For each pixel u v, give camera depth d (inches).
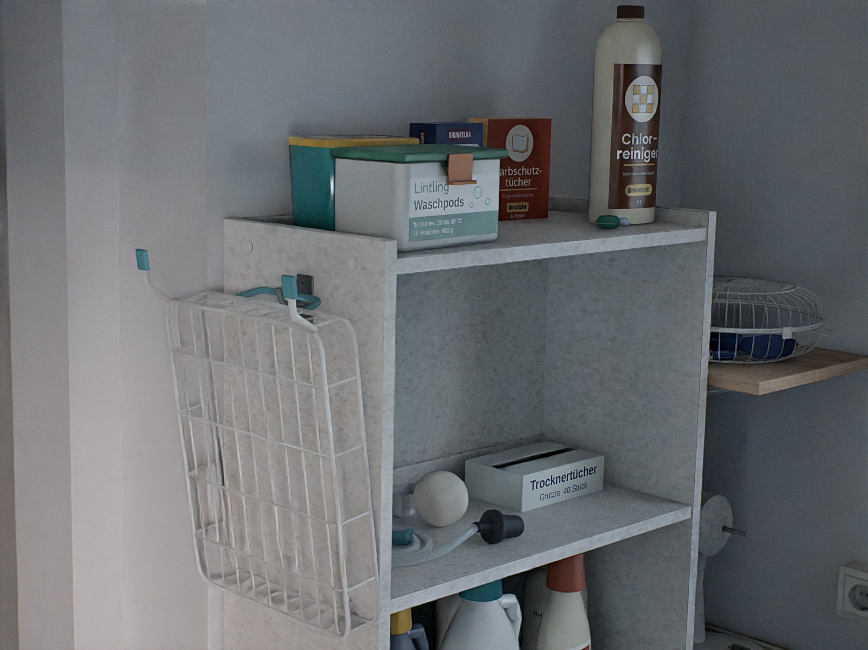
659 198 94.83
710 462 96.87
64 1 72.18
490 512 74.75
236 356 71.57
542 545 74.78
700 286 80.30
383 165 65.87
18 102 75.86
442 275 81.71
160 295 68.00
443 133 75.81
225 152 70.98
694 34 94.32
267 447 65.66
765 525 94.42
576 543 75.61
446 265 66.42
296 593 69.85
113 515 78.19
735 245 93.82
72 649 77.76
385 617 66.60
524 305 86.72
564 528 77.60
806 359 86.27
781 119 90.59
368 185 66.61
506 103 83.91
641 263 82.89
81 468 76.44
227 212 71.54
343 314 65.84
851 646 91.00
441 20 79.57
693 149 95.27
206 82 69.69
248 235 69.95
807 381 82.98
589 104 88.87
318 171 70.58
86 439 76.41
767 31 90.63
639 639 85.78
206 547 71.25
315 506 68.58
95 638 78.46
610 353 85.09
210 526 72.25
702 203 95.22
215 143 70.51
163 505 75.80
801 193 90.16
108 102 74.62
